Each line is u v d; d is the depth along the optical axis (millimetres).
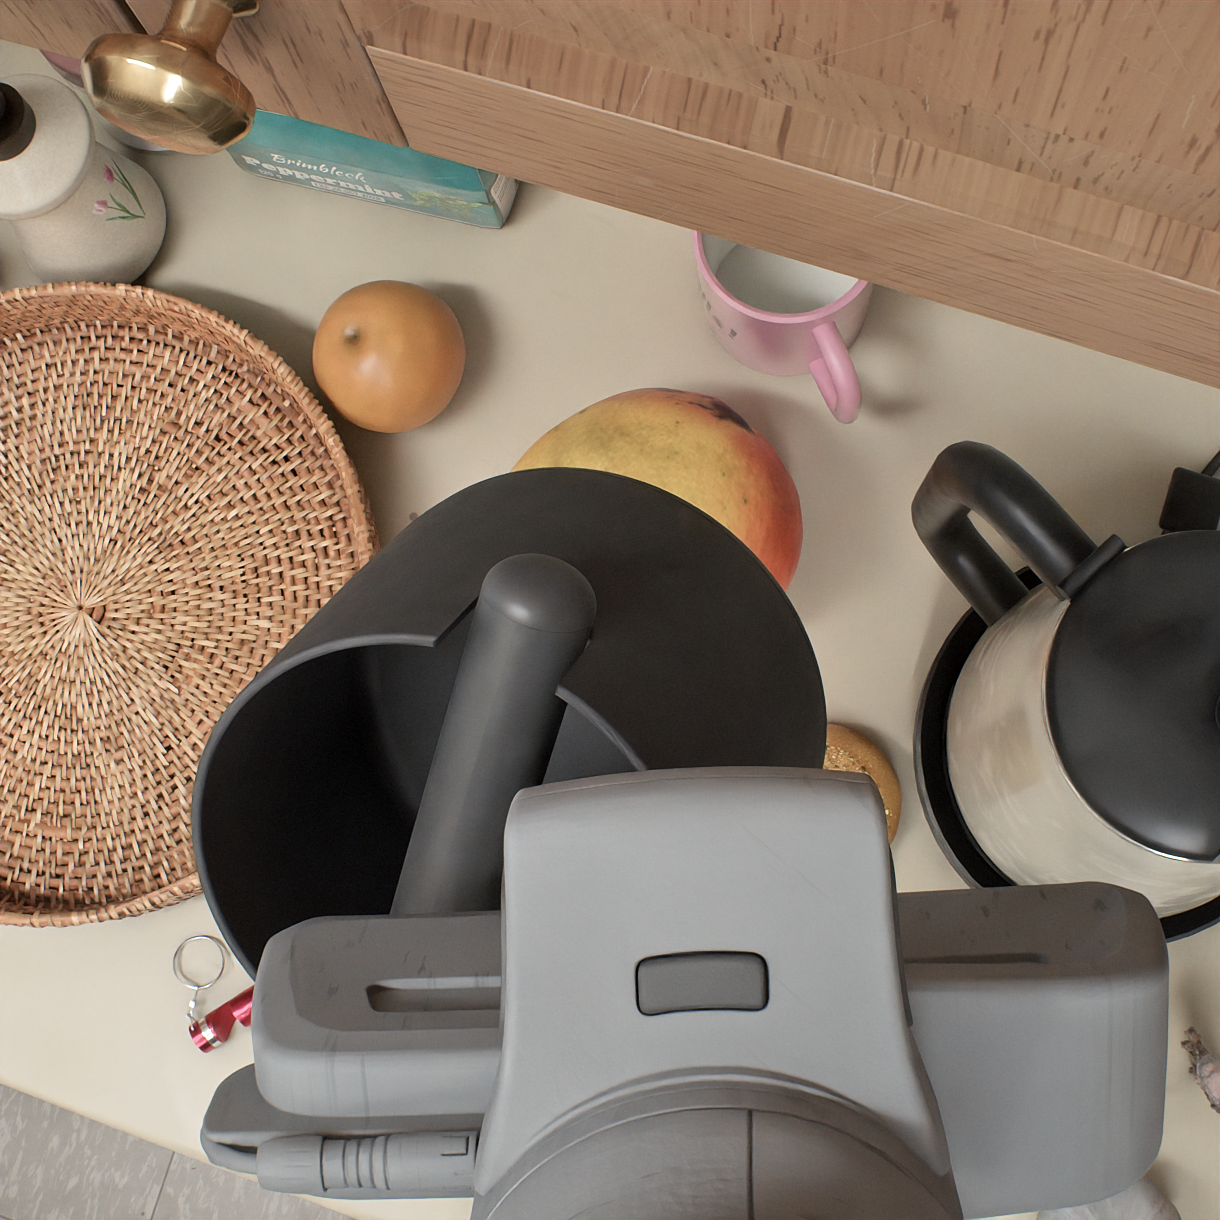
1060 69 303
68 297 938
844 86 344
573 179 424
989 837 847
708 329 960
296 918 550
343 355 904
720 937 328
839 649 929
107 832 928
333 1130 393
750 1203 296
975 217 373
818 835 329
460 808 497
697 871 329
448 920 457
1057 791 721
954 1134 397
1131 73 297
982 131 345
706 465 837
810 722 554
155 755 938
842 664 928
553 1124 327
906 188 372
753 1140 308
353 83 408
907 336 953
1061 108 317
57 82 872
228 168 991
